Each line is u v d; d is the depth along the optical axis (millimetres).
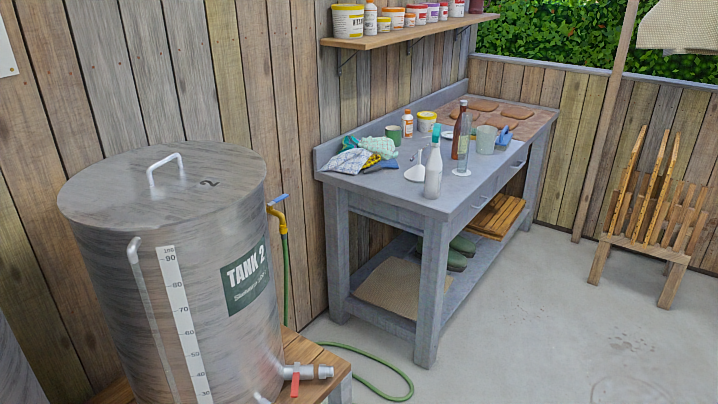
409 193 1743
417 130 2380
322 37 1772
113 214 888
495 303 2443
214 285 981
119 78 1165
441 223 1675
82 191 978
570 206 2965
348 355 2123
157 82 1259
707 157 2394
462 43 2851
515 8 3442
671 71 3037
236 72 1476
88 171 1072
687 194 2416
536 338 2211
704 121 2339
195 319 991
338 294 2205
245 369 1138
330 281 2202
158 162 1011
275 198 1733
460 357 2109
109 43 1118
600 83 2575
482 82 2990
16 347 793
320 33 1756
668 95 2396
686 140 2426
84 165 1153
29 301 1121
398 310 2125
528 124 2472
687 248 2212
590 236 2961
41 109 1033
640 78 2438
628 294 2495
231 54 1439
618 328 2261
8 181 1015
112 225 851
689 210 2142
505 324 2300
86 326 1276
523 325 2292
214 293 989
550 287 2558
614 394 1908
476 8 2583
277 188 1800
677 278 2278
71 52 1052
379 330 2268
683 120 2398
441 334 2242
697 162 2432
